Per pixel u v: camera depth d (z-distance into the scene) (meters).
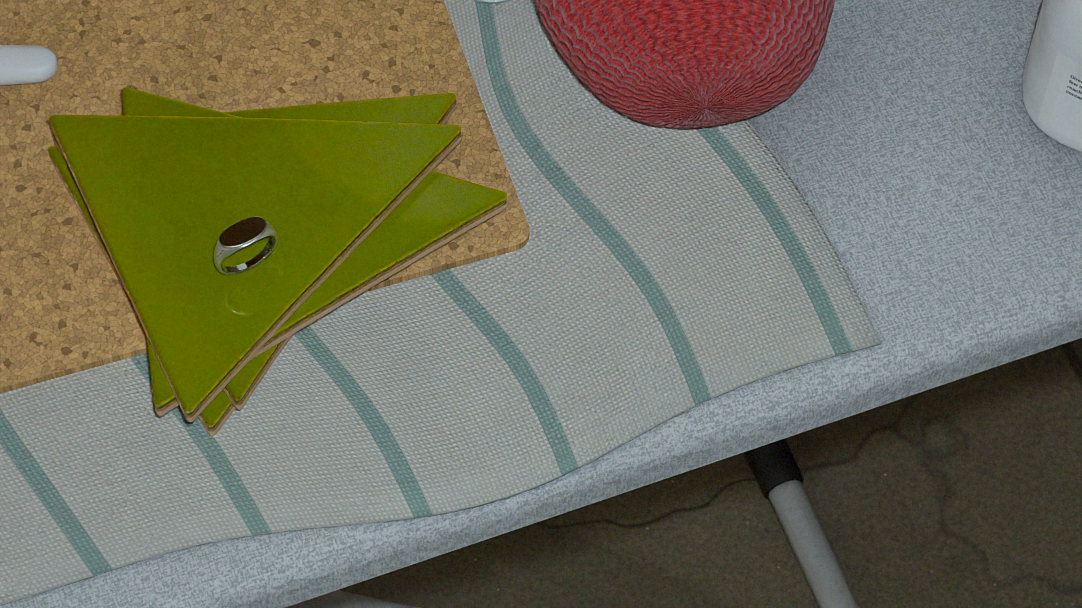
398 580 1.820
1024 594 1.817
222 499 0.854
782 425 0.880
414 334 0.883
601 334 0.883
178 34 0.936
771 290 0.892
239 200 0.870
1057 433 1.875
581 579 1.821
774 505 1.831
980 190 0.912
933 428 1.877
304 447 0.863
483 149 0.914
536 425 0.867
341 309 0.888
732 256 0.898
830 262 0.897
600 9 0.874
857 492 1.853
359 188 0.872
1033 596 1.816
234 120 0.884
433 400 0.871
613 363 0.878
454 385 0.874
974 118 0.926
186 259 0.859
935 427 1.877
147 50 0.933
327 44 0.934
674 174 0.913
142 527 0.849
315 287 0.860
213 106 0.922
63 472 0.858
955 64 0.937
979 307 0.891
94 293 0.886
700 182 0.912
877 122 0.925
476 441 0.864
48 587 0.839
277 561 0.847
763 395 0.875
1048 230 0.905
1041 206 0.910
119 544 0.846
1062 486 1.856
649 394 0.873
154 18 0.939
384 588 1.817
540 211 0.906
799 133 0.923
